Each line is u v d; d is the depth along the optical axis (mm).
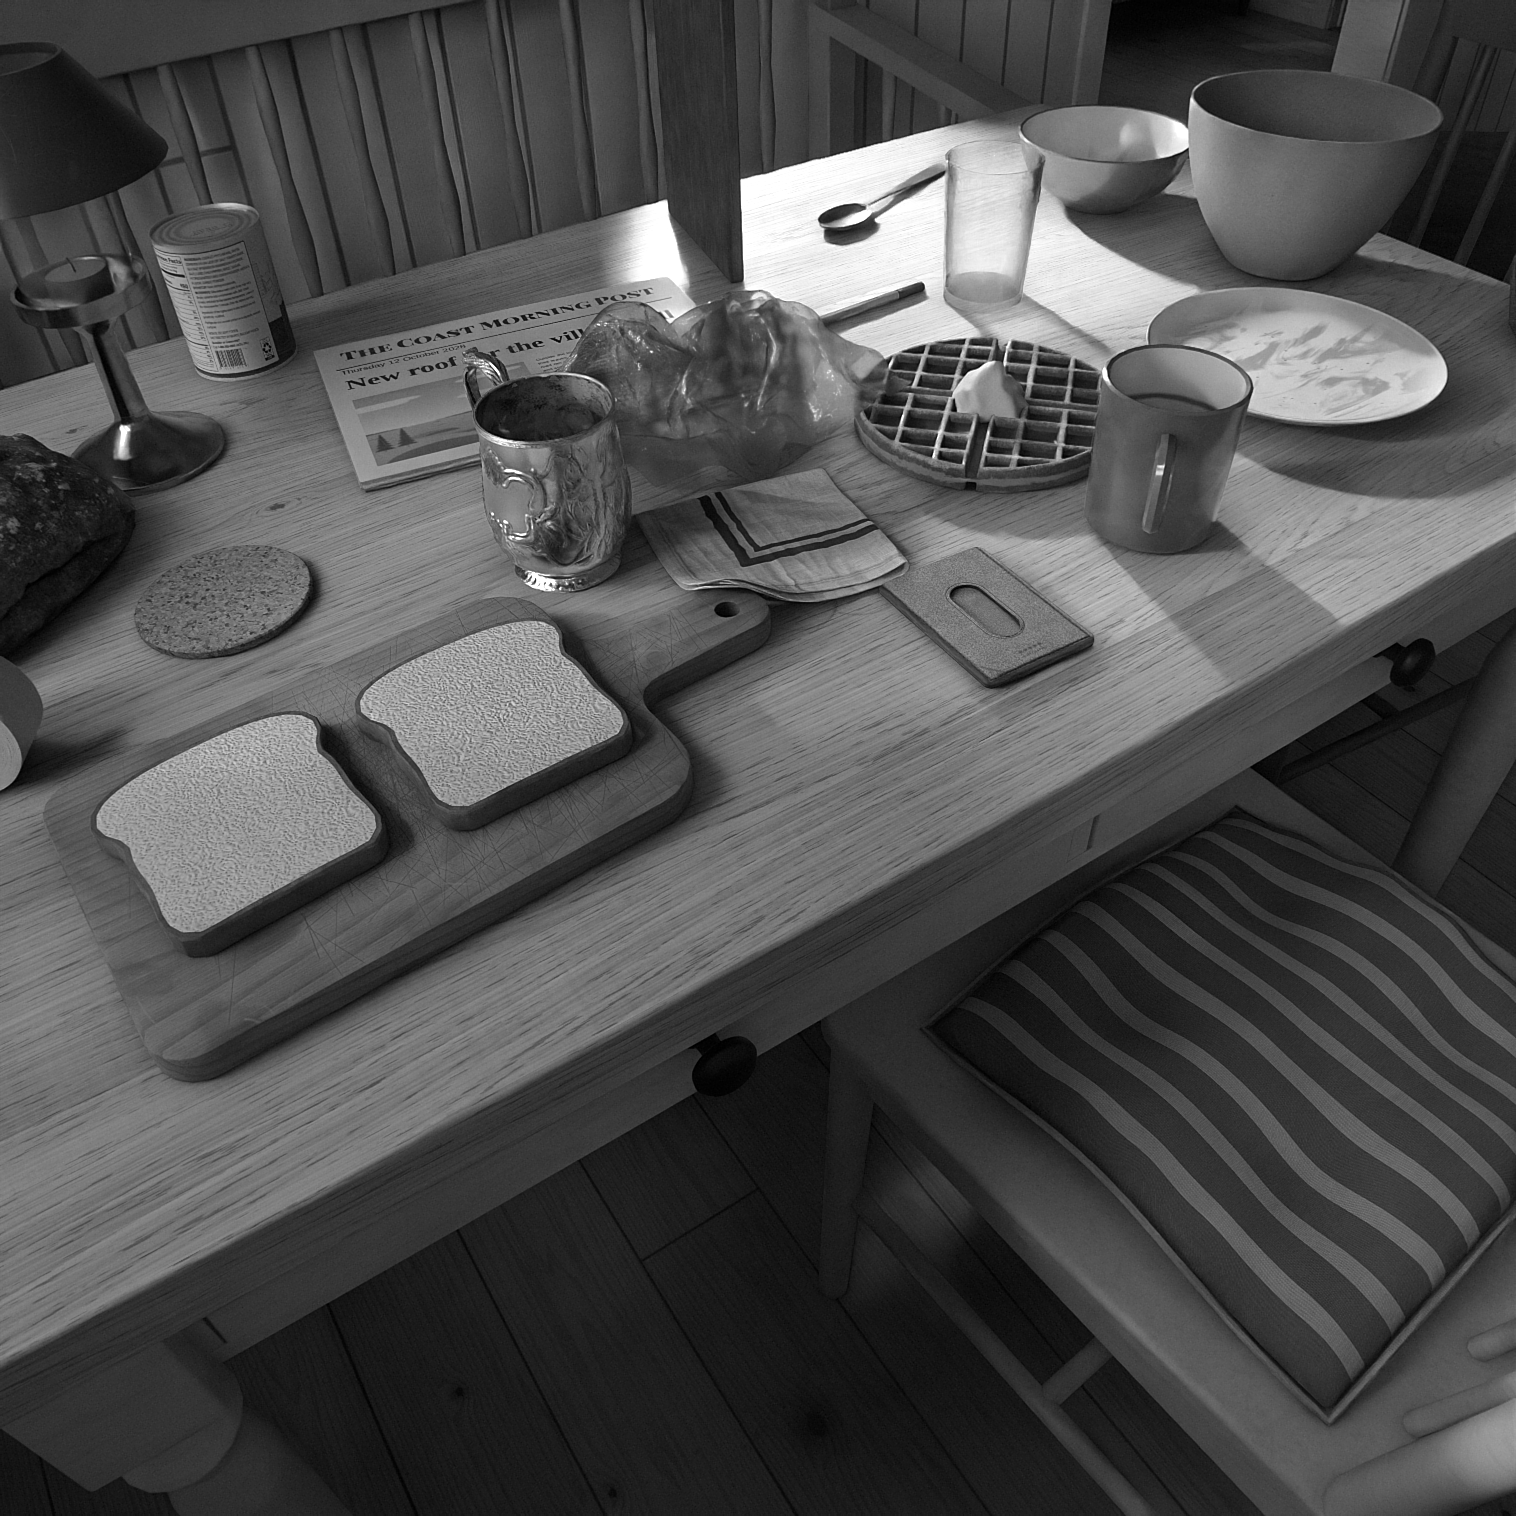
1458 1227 686
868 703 637
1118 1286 713
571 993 516
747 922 540
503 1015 510
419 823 562
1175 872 881
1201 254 1014
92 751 629
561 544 676
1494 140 2053
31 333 1478
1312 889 864
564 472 651
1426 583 695
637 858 568
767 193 1132
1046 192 1116
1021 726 621
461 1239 1215
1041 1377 1106
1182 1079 757
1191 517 700
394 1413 1100
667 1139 1286
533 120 1665
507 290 1001
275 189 1537
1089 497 730
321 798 557
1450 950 813
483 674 614
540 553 681
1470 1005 795
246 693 658
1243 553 719
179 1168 464
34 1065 498
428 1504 1046
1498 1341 654
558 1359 1131
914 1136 854
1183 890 863
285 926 523
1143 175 1017
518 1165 592
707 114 937
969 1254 1189
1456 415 823
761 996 548
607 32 1649
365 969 509
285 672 669
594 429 646
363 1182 467
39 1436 478
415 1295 1176
